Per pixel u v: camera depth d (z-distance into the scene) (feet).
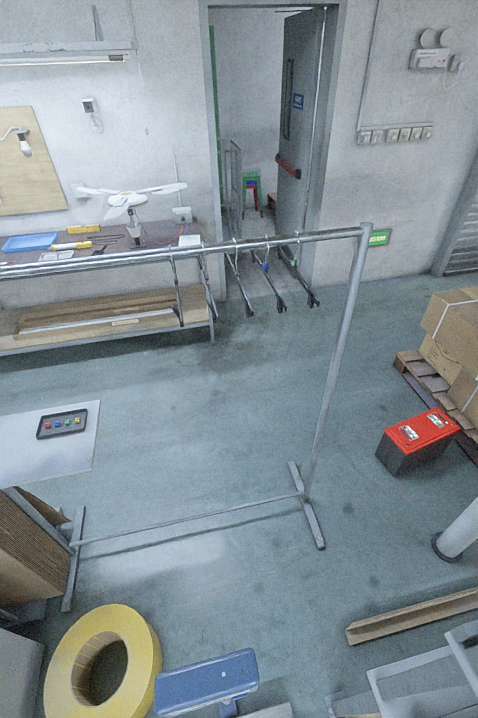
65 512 5.969
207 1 6.473
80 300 9.680
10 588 4.378
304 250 10.949
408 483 6.196
